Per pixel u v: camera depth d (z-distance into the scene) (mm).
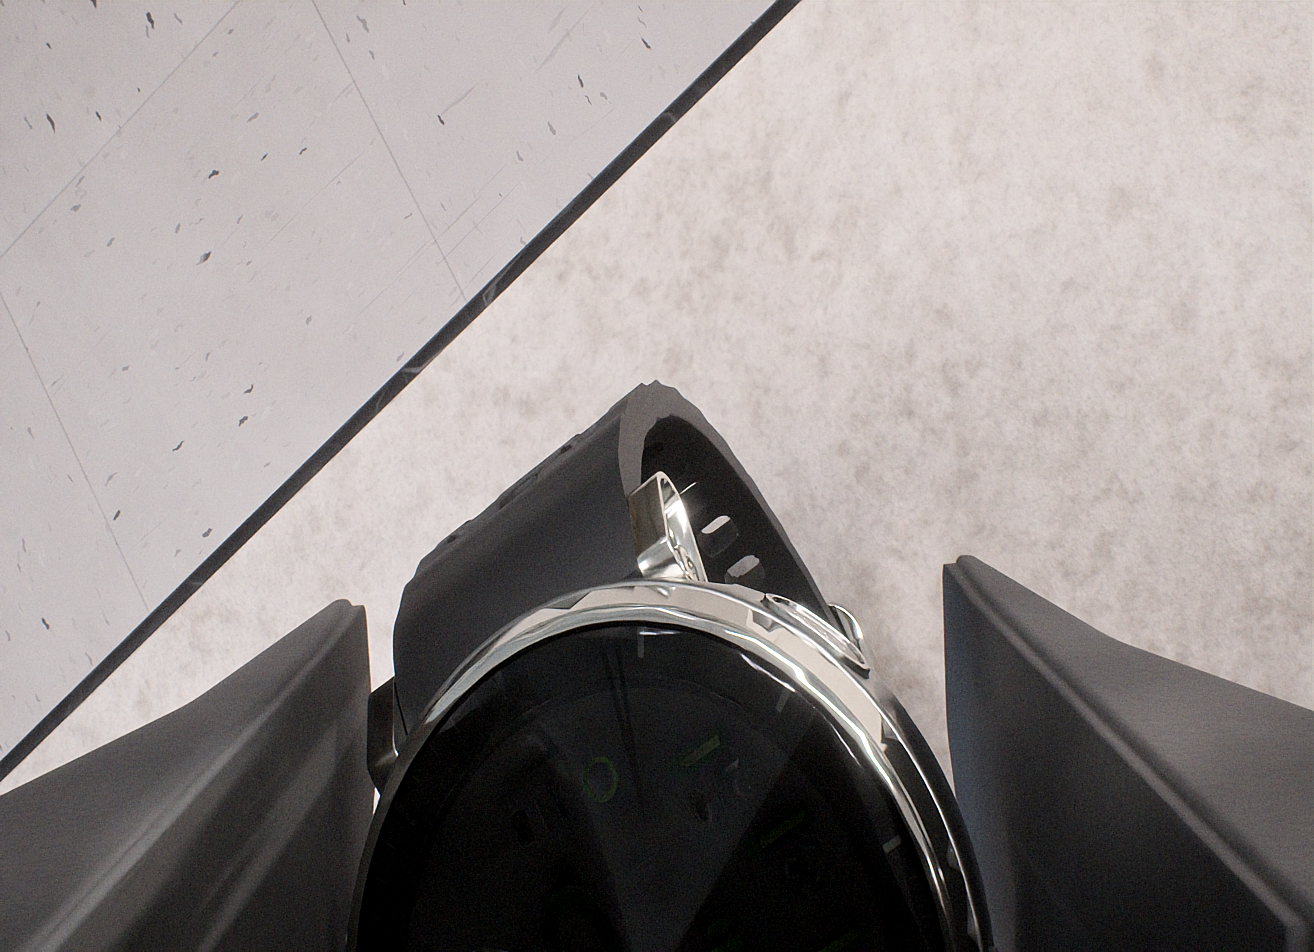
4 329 1271
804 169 182
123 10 1244
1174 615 171
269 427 1207
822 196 181
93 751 104
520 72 1154
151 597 1233
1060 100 174
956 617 134
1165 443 171
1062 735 104
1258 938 74
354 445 197
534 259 191
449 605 133
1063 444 174
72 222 1255
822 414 181
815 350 181
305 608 198
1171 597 171
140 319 1238
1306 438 167
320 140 1197
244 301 1213
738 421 184
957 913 112
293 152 1203
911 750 115
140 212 1238
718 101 185
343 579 197
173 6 1232
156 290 1234
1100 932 98
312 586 198
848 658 117
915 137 178
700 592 119
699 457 162
